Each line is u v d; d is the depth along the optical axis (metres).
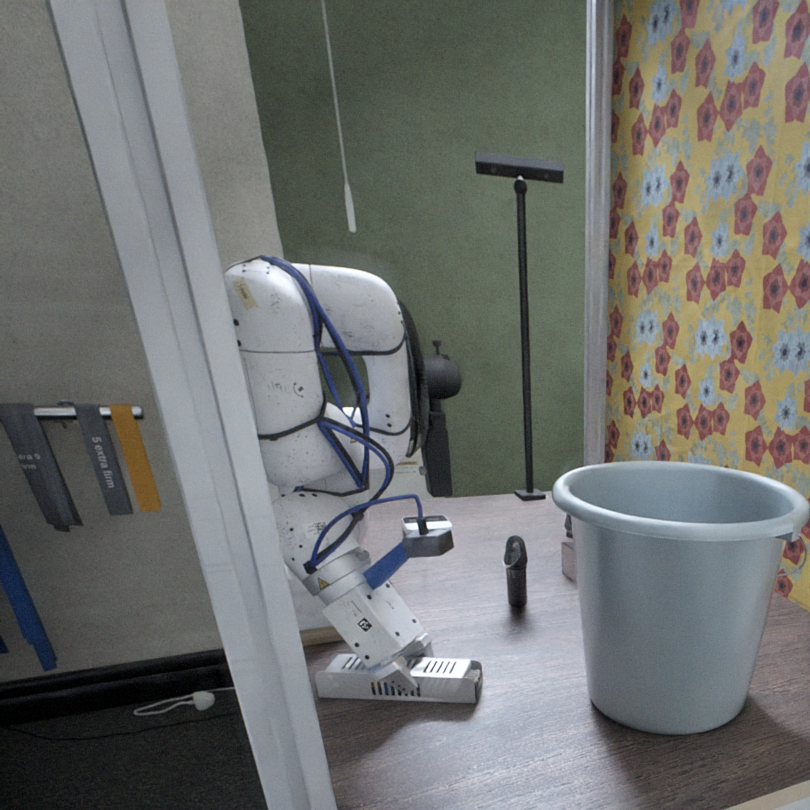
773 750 0.821
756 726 0.865
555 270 2.287
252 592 0.409
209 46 1.665
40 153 1.604
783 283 1.099
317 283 0.738
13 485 1.836
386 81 1.859
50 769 1.897
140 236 0.312
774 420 1.181
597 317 1.589
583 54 2.060
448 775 0.736
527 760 0.769
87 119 0.288
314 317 0.737
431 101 1.927
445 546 0.790
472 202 2.083
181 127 0.303
